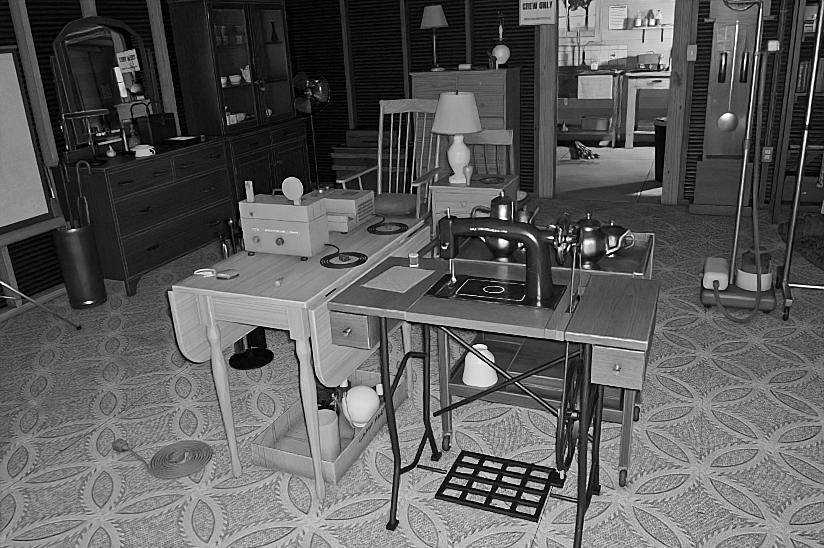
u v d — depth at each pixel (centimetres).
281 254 233.0
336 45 635.0
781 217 500.5
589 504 196.5
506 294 183.4
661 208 541.6
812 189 478.5
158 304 398.7
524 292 184.0
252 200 226.9
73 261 387.1
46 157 408.9
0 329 374.6
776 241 448.0
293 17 643.0
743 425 248.3
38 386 307.4
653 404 265.9
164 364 322.7
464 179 366.9
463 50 587.7
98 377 313.2
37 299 406.3
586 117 848.1
